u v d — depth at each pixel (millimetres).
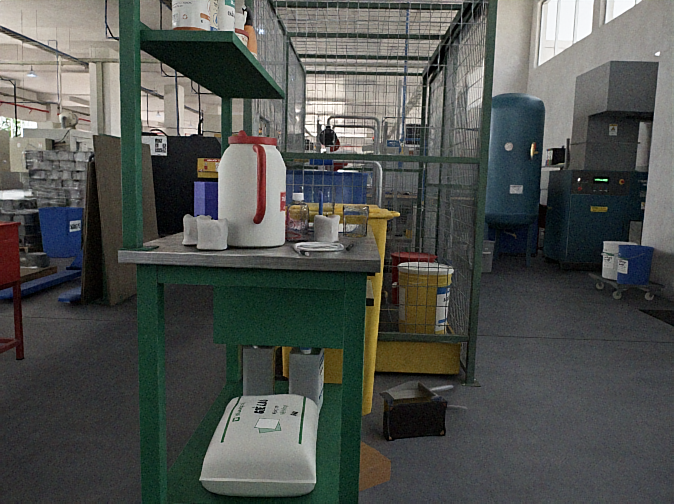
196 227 1362
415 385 2747
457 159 2707
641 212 6650
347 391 1295
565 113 10083
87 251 4184
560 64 10410
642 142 7285
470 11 3096
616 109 6241
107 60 20007
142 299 1288
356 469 1319
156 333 1297
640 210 6647
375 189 3987
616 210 6646
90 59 20029
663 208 5309
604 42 8526
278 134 3773
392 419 2199
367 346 2352
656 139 5473
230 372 2234
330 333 1779
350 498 1329
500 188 6758
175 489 1460
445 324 3015
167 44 1269
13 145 15493
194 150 8703
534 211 6849
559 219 6981
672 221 5148
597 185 6632
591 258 6733
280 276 1268
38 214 6855
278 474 1411
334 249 1333
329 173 2872
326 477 1543
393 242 7089
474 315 2798
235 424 1510
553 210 7207
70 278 5160
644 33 7307
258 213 1290
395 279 3692
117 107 21158
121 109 1225
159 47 1301
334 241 1515
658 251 5373
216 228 1279
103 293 4352
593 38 8941
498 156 6735
